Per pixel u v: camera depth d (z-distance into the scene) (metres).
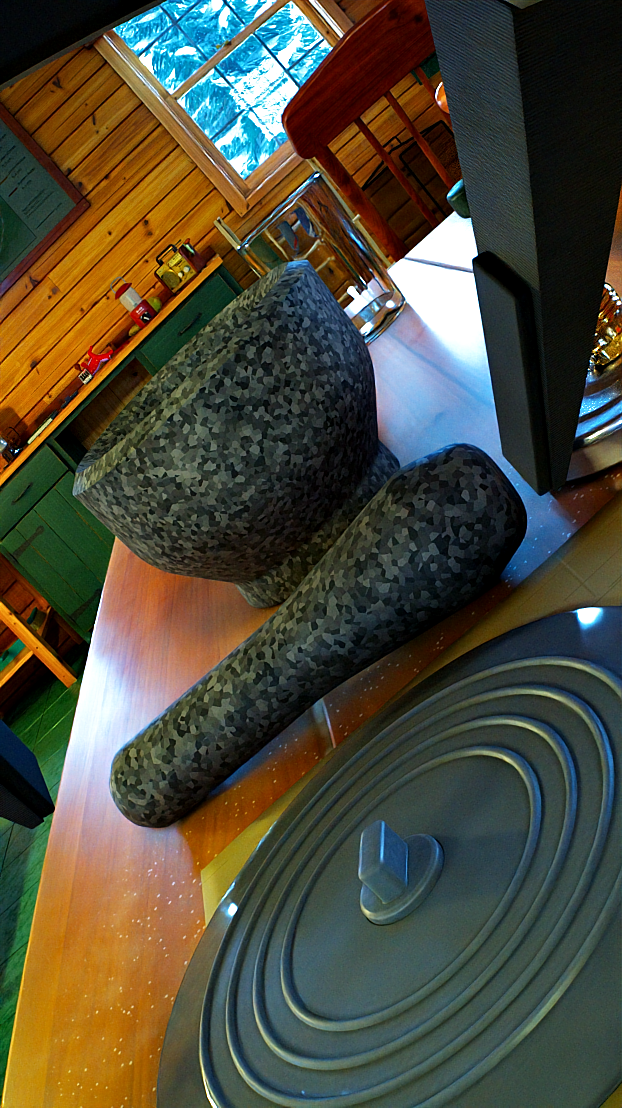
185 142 4.550
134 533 0.371
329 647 0.280
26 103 4.415
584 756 0.189
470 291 0.536
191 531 0.358
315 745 0.292
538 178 0.094
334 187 4.717
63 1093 0.246
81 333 4.768
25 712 4.951
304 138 1.521
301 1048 0.183
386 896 0.194
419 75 1.535
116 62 4.394
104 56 4.378
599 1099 0.132
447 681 0.252
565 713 0.203
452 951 0.175
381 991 0.180
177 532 0.360
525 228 0.100
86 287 4.708
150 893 0.297
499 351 0.119
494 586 0.281
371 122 4.647
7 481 4.509
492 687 0.232
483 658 0.249
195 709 0.298
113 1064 0.240
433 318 0.551
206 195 4.658
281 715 0.293
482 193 0.105
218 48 4.556
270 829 0.268
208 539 0.360
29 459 4.494
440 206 4.667
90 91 4.437
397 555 0.266
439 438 0.402
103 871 0.334
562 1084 0.137
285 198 4.707
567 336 0.112
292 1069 0.180
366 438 0.380
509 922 0.170
